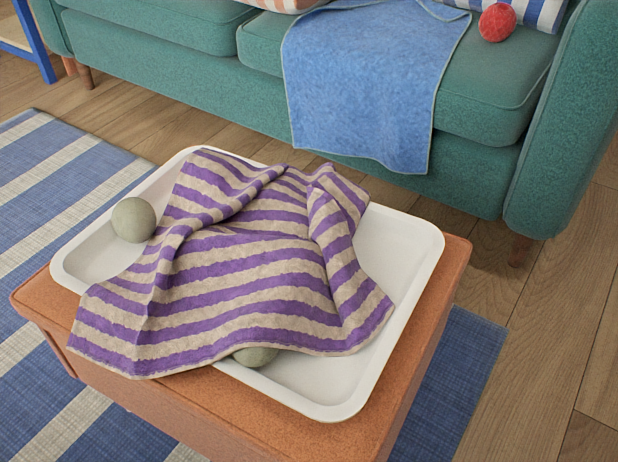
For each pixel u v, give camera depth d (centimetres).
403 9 111.2
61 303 65.0
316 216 64.8
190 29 118.5
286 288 56.8
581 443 88.5
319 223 64.0
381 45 100.3
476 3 108.7
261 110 125.0
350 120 107.2
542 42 103.5
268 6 107.1
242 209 68.8
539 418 91.7
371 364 54.9
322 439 52.3
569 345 102.2
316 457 51.1
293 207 68.3
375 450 51.6
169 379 57.4
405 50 98.3
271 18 112.1
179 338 56.9
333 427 53.1
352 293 59.6
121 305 60.3
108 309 60.1
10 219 128.3
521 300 110.1
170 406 64.0
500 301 110.0
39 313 64.2
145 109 165.0
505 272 115.7
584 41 74.9
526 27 107.9
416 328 61.7
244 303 56.6
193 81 132.7
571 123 83.0
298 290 57.2
